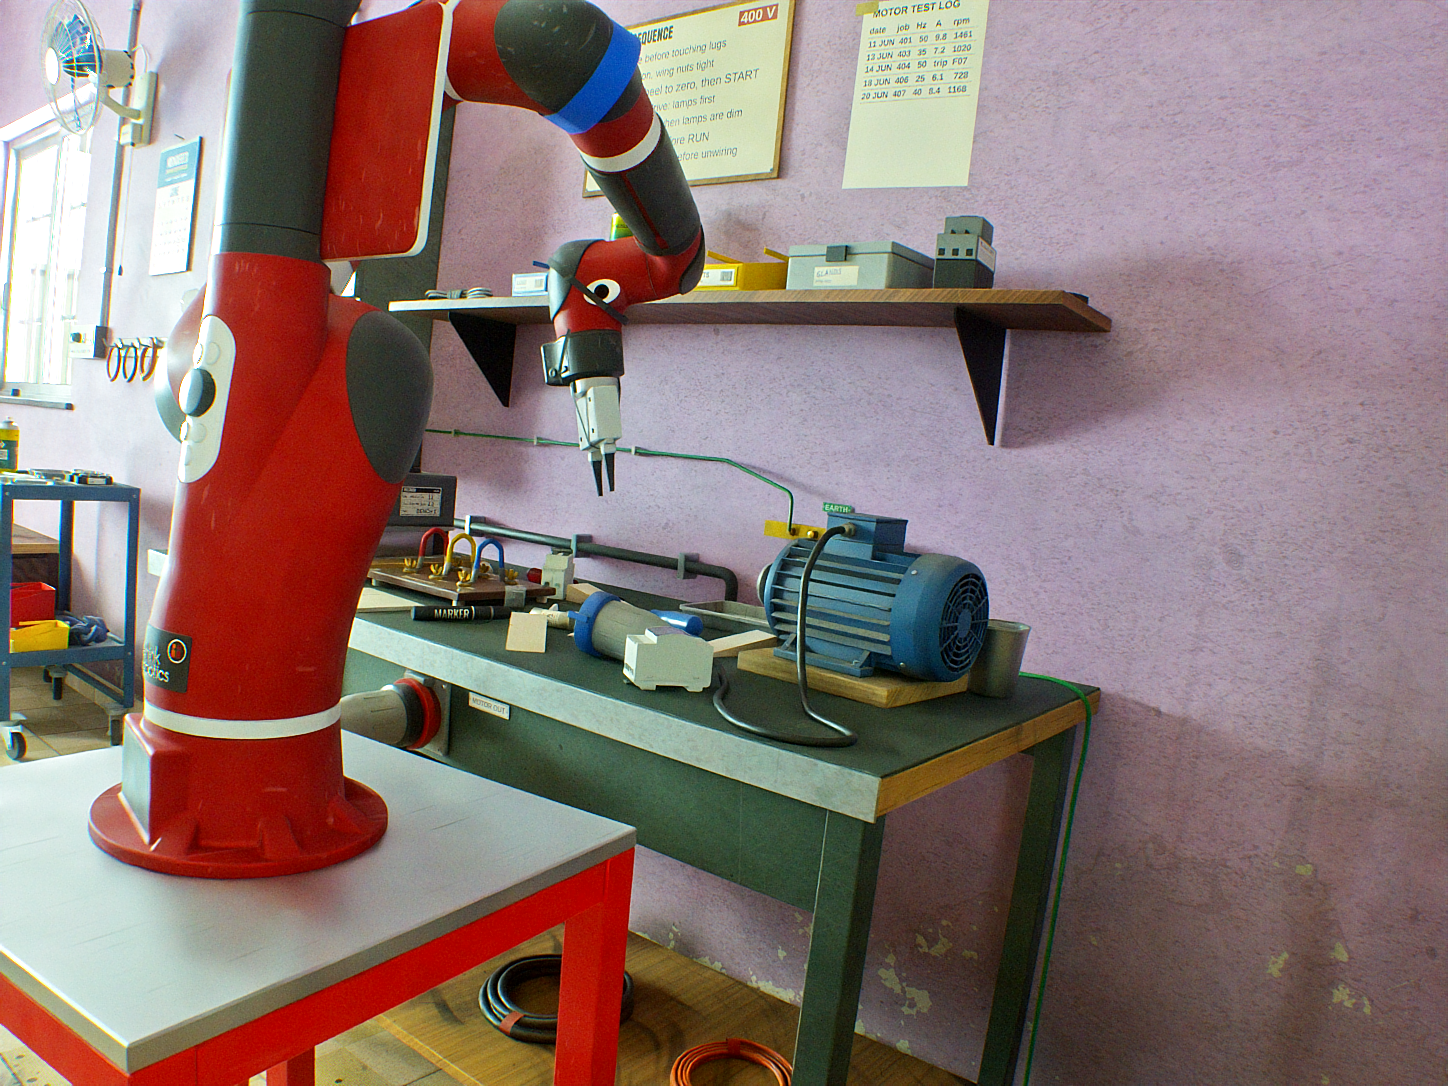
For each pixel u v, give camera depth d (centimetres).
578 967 79.0
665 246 119.6
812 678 116.4
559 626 137.4
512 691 112.1
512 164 203.0
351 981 55.6
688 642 109.0
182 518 64.6
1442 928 109.4
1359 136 113.4
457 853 71.0
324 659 68.0
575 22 87.8
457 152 213.6
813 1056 92.1
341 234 65.7
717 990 161.8
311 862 64.8
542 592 156.5
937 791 149.6
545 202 197.2
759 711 104.0
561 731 111.3
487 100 95.9
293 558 64.9
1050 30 136.3
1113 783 133.9
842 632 118.6
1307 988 118.4
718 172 170.7
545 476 197.9
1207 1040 125.7
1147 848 131.0
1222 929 124.9
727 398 171.5
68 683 355.0
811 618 120.8
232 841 64.6
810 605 120.5
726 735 94.6
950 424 147.6
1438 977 109.5
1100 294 133.8
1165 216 128.1
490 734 118.4
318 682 67.9
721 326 172.0
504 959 164.2
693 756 97.0
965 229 129.0
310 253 65.9
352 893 62.5
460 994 151.5
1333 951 116.7
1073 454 136.7
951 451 147.6
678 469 178.0
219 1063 48.1
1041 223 138.4
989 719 109.7
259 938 55.1
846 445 158.0
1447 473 109.2
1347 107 114.0
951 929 148.3
